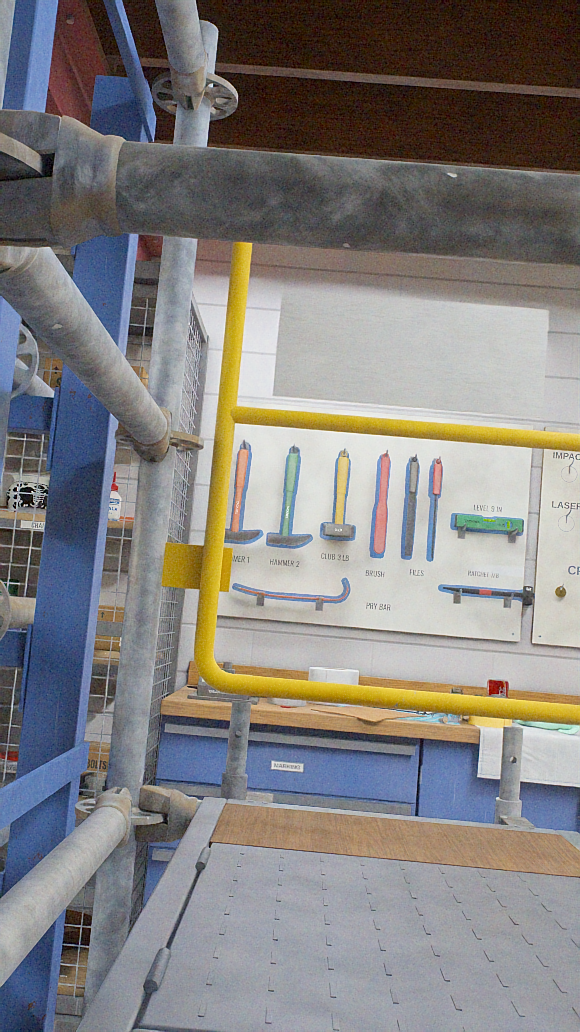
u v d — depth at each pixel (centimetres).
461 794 267.1
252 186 51.3
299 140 270.3
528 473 334.2
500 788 156.3
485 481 334.2
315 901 83.5
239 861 94.2
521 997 65.4
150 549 130.9
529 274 343.6
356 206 51.3
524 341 133.0
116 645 308.1
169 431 127.0
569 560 330.8
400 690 128.0
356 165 51.7
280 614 330.9
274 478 335.8
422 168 51.7
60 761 124.4
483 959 72.4
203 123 137.8
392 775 268.0
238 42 230.8
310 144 270.1
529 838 117.8
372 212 51.4
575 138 268.7
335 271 345.1
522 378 132.5
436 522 333.1
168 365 133.5
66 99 225.3
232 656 331.8
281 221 52.0
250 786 268.5
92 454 139.8
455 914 83.3
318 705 293.5
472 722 274.1
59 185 51.5
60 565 138.2
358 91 271.4
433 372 132.8
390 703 127.3
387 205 51.2
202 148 52.5
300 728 269.9
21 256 61.2
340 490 329.5
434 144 269.4
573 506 332.7
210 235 53.4
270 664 331.3
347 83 271.7
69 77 226.2
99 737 329.9
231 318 133.0
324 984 64.6
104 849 106.8
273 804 124.8
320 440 336.9
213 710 266.9
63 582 138.0
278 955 69.3
